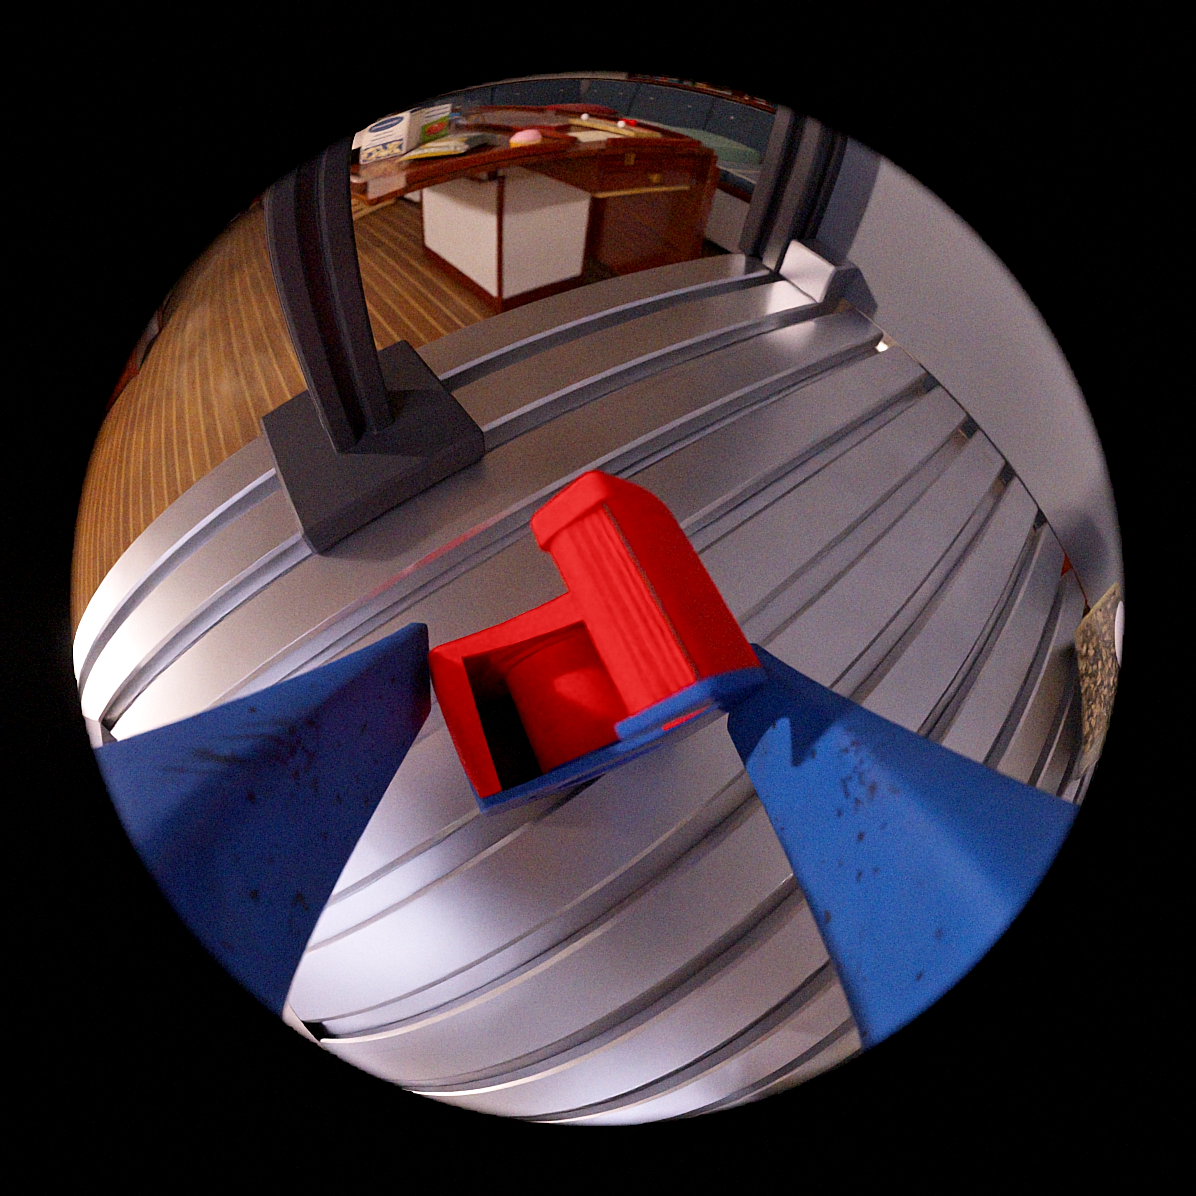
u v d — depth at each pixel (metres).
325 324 0.102
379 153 0.680
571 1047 0.098
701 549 0.151
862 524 0.176
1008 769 0.129
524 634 0.086
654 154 0.795
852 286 0.217
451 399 0.148
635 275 0.207
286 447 0.137
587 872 0.111
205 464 1.176
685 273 0.213
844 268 0.199
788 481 0.179
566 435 0.161
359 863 0.105
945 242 0.141
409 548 0.140
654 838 0.116
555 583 0.140
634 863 0.114
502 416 0.162
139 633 0.117
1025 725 0.136
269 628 0.126
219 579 0.129
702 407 0.173
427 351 0.173
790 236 0.201
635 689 0.054
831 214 0.191
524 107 1.033
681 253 1.191
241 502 0.145
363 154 0.663
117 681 0.108
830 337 0.206
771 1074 0.088
